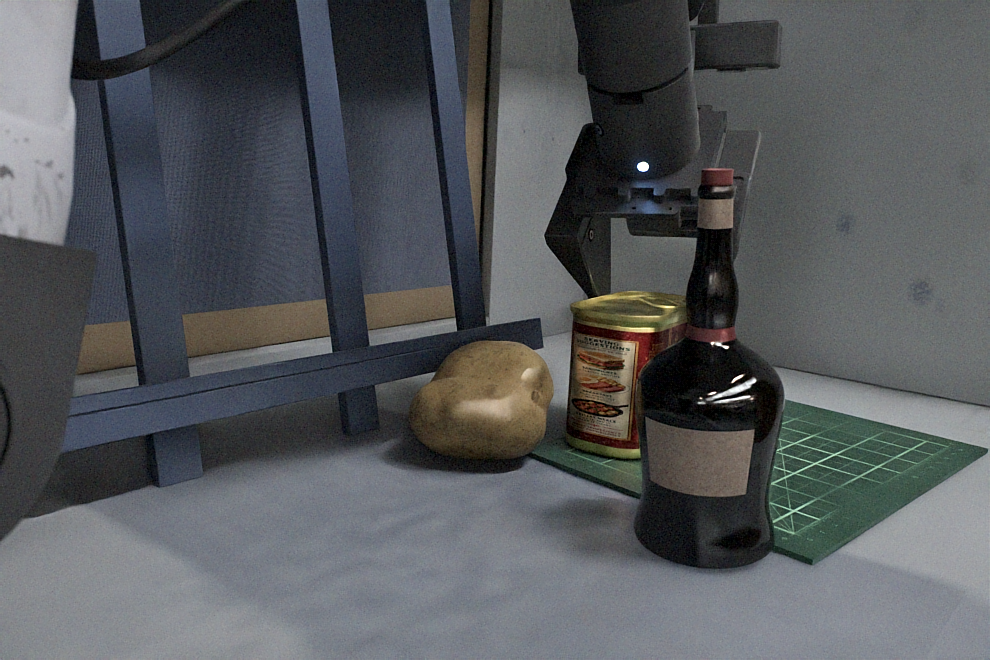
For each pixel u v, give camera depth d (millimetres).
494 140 724
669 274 795
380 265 660
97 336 496
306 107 489
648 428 348
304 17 488
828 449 503
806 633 302
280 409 544
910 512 420
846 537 378
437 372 473
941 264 641
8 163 147
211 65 525
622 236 824
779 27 495
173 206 520
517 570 340
